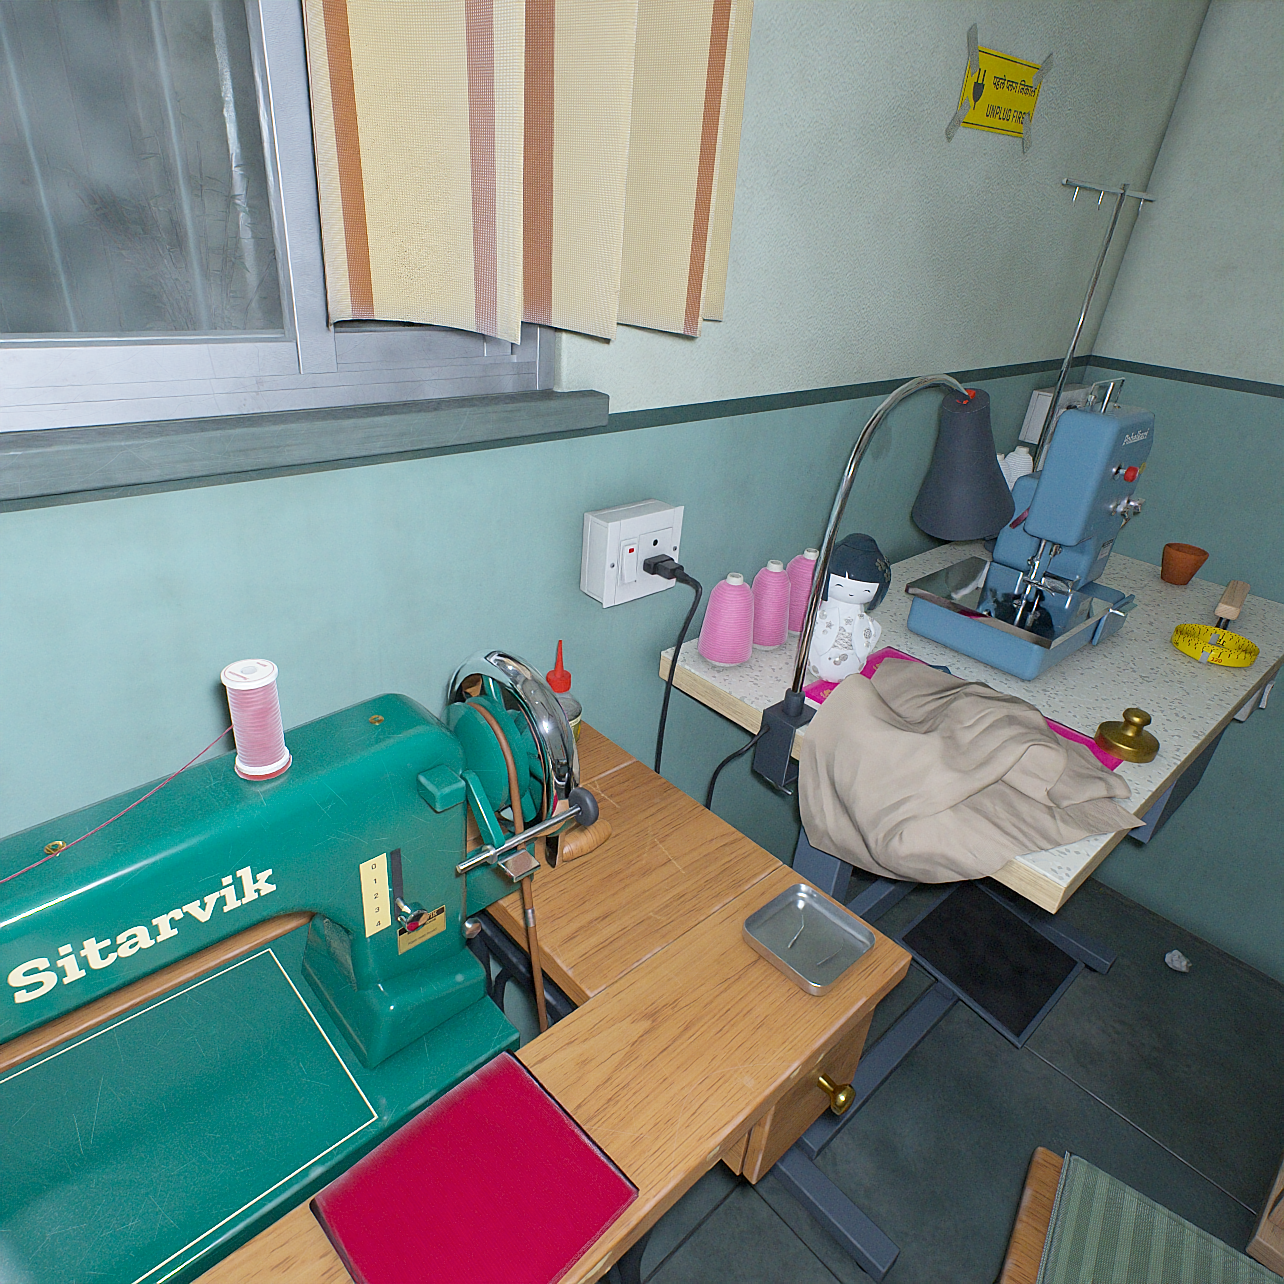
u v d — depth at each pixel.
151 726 0.649
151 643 0.624
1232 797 1.646
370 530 0.710
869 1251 1.129
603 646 0.978
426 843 0.510
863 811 0.827
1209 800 1.678
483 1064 0.547
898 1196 1.240
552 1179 0.476
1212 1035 1.545
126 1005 0.563
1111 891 1.860
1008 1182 1.273
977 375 1.342
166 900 0.405
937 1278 1.150
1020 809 0.799
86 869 0.383
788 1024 0.590
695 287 0.644
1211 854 1.702
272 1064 0.530
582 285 0.611
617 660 1.006
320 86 0.522
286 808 0.433
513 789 0.537
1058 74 1.155
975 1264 1.170
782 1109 0.616
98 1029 0.542
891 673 1.000
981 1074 1.429
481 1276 0.432
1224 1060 1.500
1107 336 1.593
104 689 0.615
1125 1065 1.471
